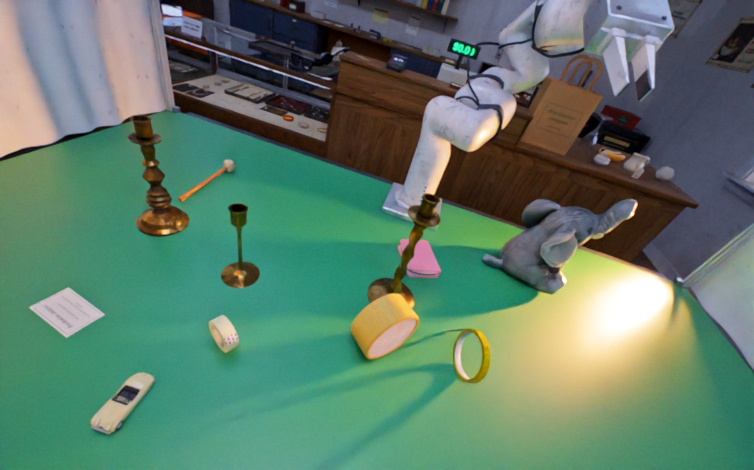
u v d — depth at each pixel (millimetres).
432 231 908
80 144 824
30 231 584
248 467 395
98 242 601
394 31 3889
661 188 1591
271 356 512
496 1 3512
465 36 3757
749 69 2642
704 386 694
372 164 1846
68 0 739
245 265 639
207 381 460
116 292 532
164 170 825
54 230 598
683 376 702
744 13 2874
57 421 385
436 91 1520
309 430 443
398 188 1022
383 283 673
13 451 356
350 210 889
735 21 2940
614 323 786
